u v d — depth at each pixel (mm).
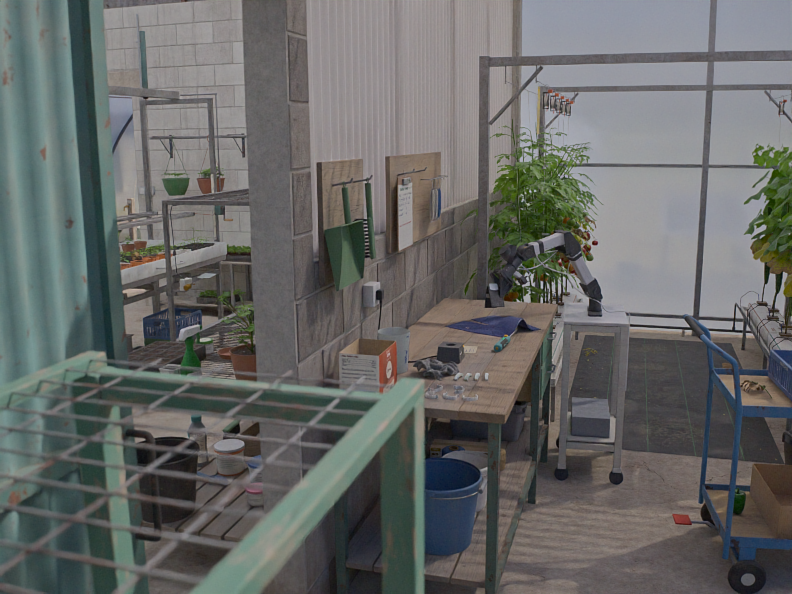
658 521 3484
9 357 1238
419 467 977
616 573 3070
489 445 2490
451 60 4390
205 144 7611
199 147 7641
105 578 1139
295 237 2400
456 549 2778
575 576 3056
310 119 2539
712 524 3142
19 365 1251
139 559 1568
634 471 4016
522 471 3469
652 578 3028
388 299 3340
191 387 1036
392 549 987
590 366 5857
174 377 1063
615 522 3484
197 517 3108
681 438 4435
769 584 2959
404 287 3568
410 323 3691
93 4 1351
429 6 3910
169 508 3042
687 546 3261
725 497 3264
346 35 2827
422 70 3834
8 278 1221
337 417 981
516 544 3310
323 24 2613
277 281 2416
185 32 7447
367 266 3069
